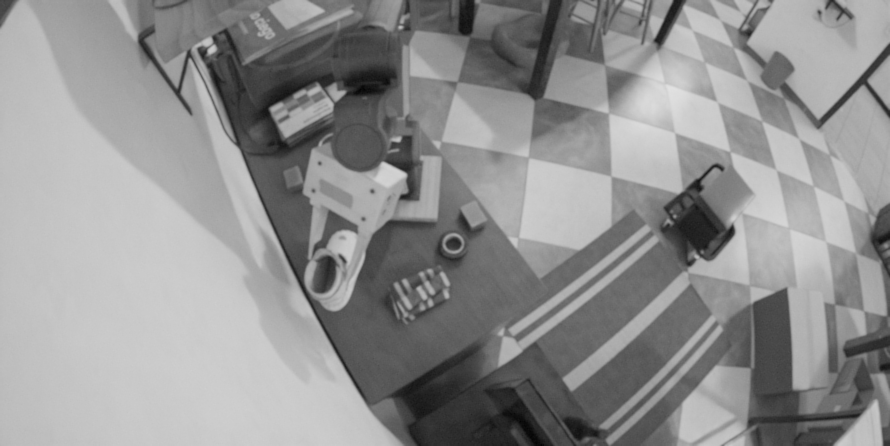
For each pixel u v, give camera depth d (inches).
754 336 56.92
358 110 13.81
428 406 54.74
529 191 68.81
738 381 54.19
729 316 59.10
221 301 12.63
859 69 55.98
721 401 53.05
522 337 58.64
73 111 6.82
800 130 79.24
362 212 18.56
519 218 66.71
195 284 11.11
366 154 14.85
